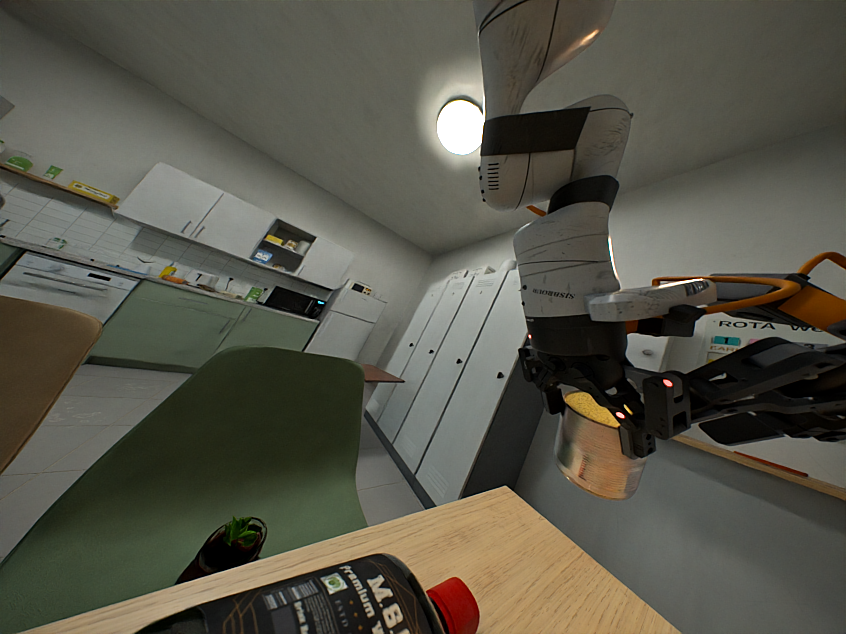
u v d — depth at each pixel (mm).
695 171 1256
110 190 1709
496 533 266
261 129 1894
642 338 961
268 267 2126
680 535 744
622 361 164
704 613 654
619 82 999
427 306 1910
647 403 144
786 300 156
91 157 1643
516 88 124
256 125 1865
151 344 1552
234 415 455
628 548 810
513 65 118
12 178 1481
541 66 119
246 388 473
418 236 3035
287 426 521
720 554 679
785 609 580
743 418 169
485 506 309
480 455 945
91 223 1675
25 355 335
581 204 148
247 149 2123
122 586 277
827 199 855
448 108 1276
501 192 172
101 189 1685
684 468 803
